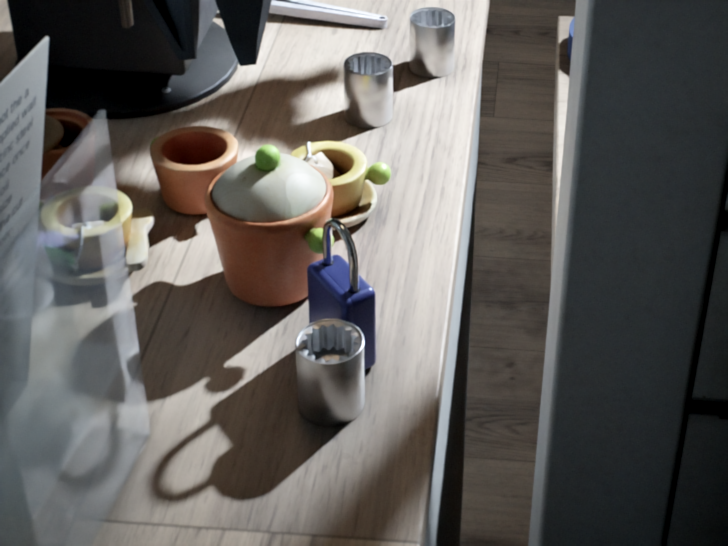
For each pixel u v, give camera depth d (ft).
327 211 2.416
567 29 3.961
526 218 7.905
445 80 3.265
